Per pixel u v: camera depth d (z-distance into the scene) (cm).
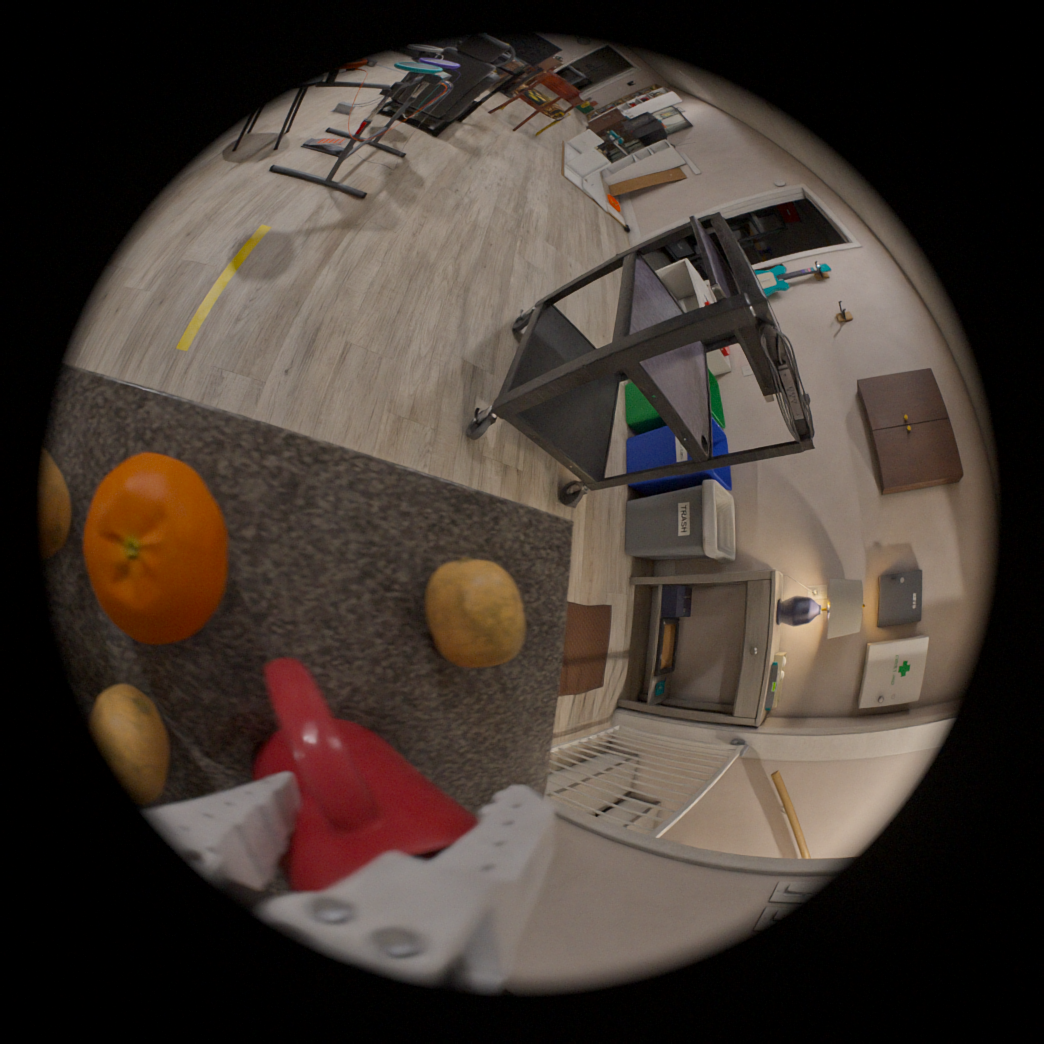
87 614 5.6
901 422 98.0
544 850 5.7
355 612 15.0
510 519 21.6
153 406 8.9
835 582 113.6
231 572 11.5
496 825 6.0
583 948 21.1
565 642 154.6
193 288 62.7
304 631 13.3
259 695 11.3
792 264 157.0
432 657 17.2
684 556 178.7
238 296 75.7
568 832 62.2
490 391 142.6
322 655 13.6
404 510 17.3
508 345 152.3
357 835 5.8
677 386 104.9
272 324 85.4
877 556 111.8
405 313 119.0
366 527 15.9
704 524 156.4
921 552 89.3
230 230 67.2
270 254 81.4
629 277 98.9
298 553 13.6
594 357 90.8
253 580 12.1
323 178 87.4
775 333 59.0
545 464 158.6
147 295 49.0
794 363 63.6
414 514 17.6
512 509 21.8
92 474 6.5
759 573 140.2
